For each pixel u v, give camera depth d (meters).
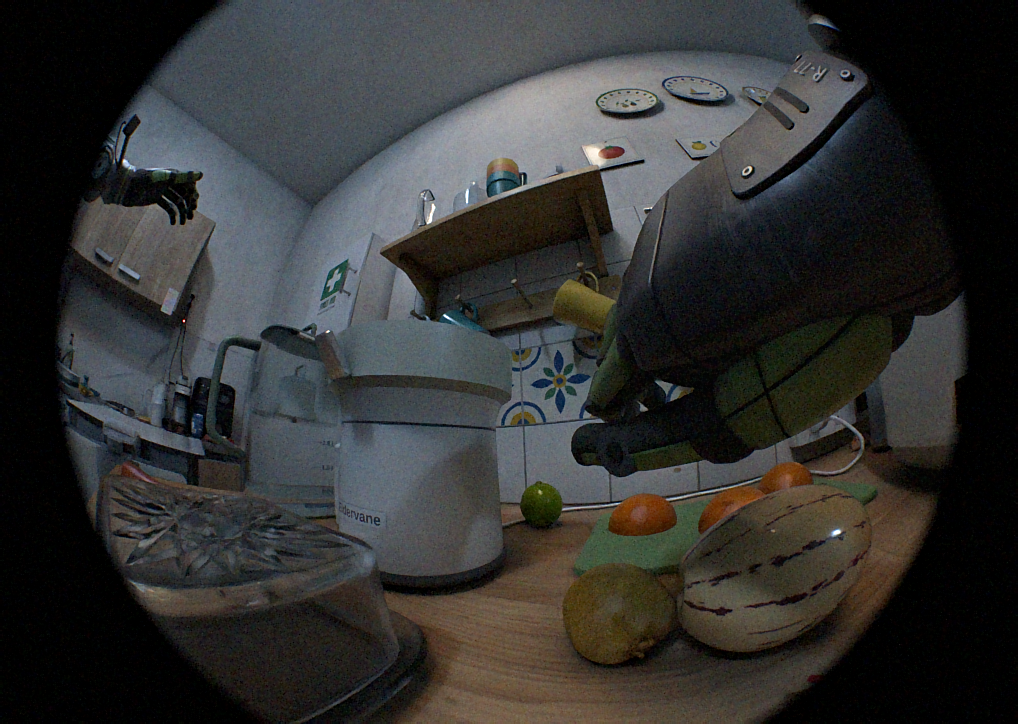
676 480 0.372
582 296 0.438
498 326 0.583
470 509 0.171
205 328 0.994
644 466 0.069
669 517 0.214
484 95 1.187
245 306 1.284
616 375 0.075
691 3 0.390
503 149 0.859
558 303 0.452
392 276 0.833
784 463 0.191
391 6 0.541
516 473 0.487
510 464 0.497
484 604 0.126
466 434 0.191
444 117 1.262
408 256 0.621
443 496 0.163
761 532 0.053
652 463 0.066
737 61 0.571
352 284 0.700
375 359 0.171
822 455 0.251
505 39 0.861
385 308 0.788
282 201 1.532
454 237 0.575
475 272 0.683
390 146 1.452
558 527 0.301
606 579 0.087
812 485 0.056
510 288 0.623
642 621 0.061
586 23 0.729
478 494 0.181
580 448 0.096
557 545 0.236
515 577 0.167
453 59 0.962
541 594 0.138
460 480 0.174
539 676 0.057
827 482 0.139
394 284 0.831
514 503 0.478
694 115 0.579
